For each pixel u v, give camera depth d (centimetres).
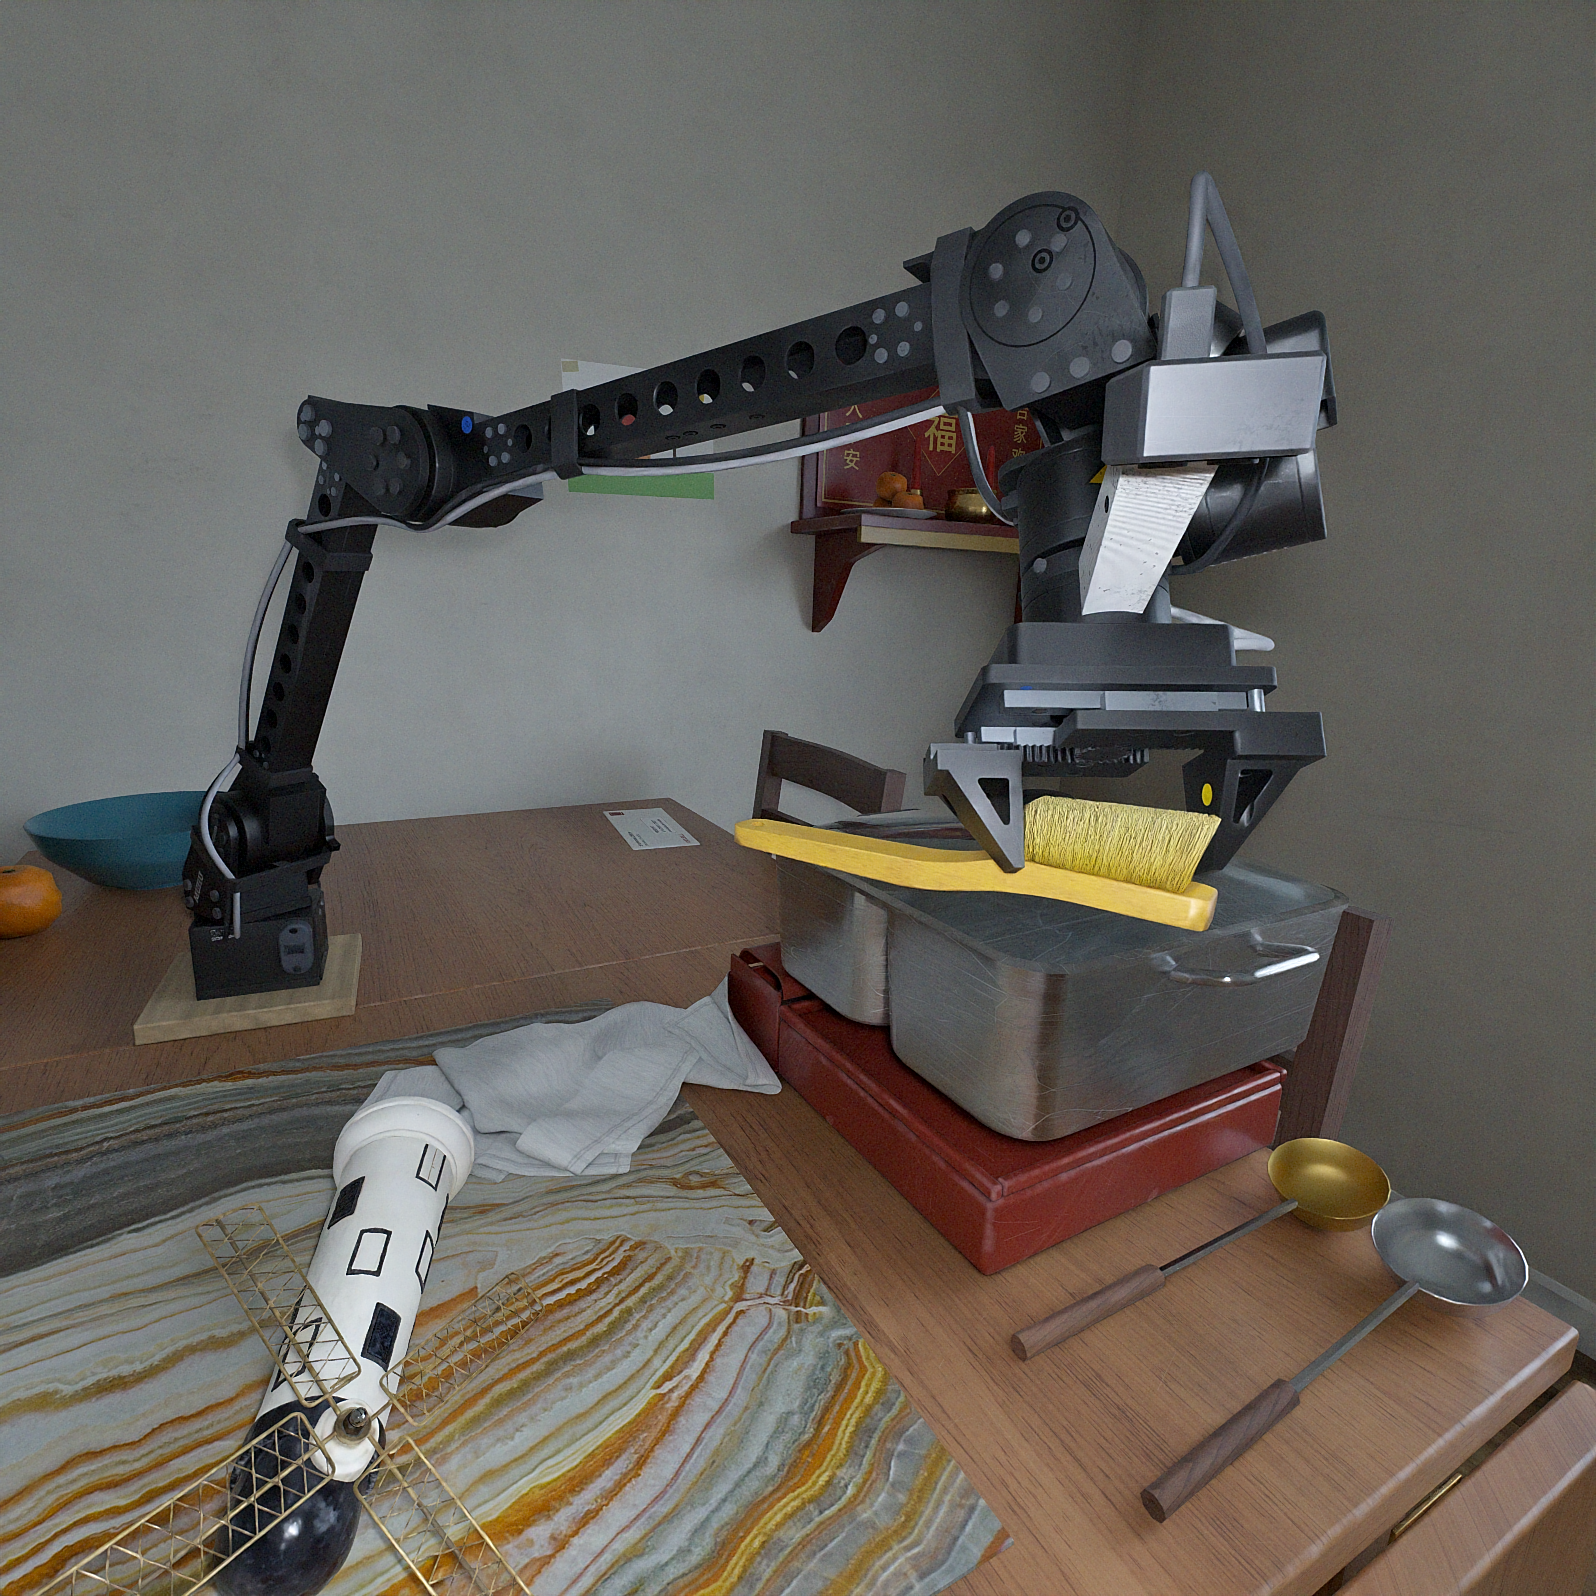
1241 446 21.4
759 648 178.4
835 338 39.3
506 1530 35.9
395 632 145.3
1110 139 193.5
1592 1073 136.2
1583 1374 135.2
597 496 156.4
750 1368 43.8
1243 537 32.1
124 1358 43.1
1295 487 30.3
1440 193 144.5
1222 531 31.0
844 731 192.8
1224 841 32.1
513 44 135.7
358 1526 35.9
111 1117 62.2
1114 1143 52.4
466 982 85.9
